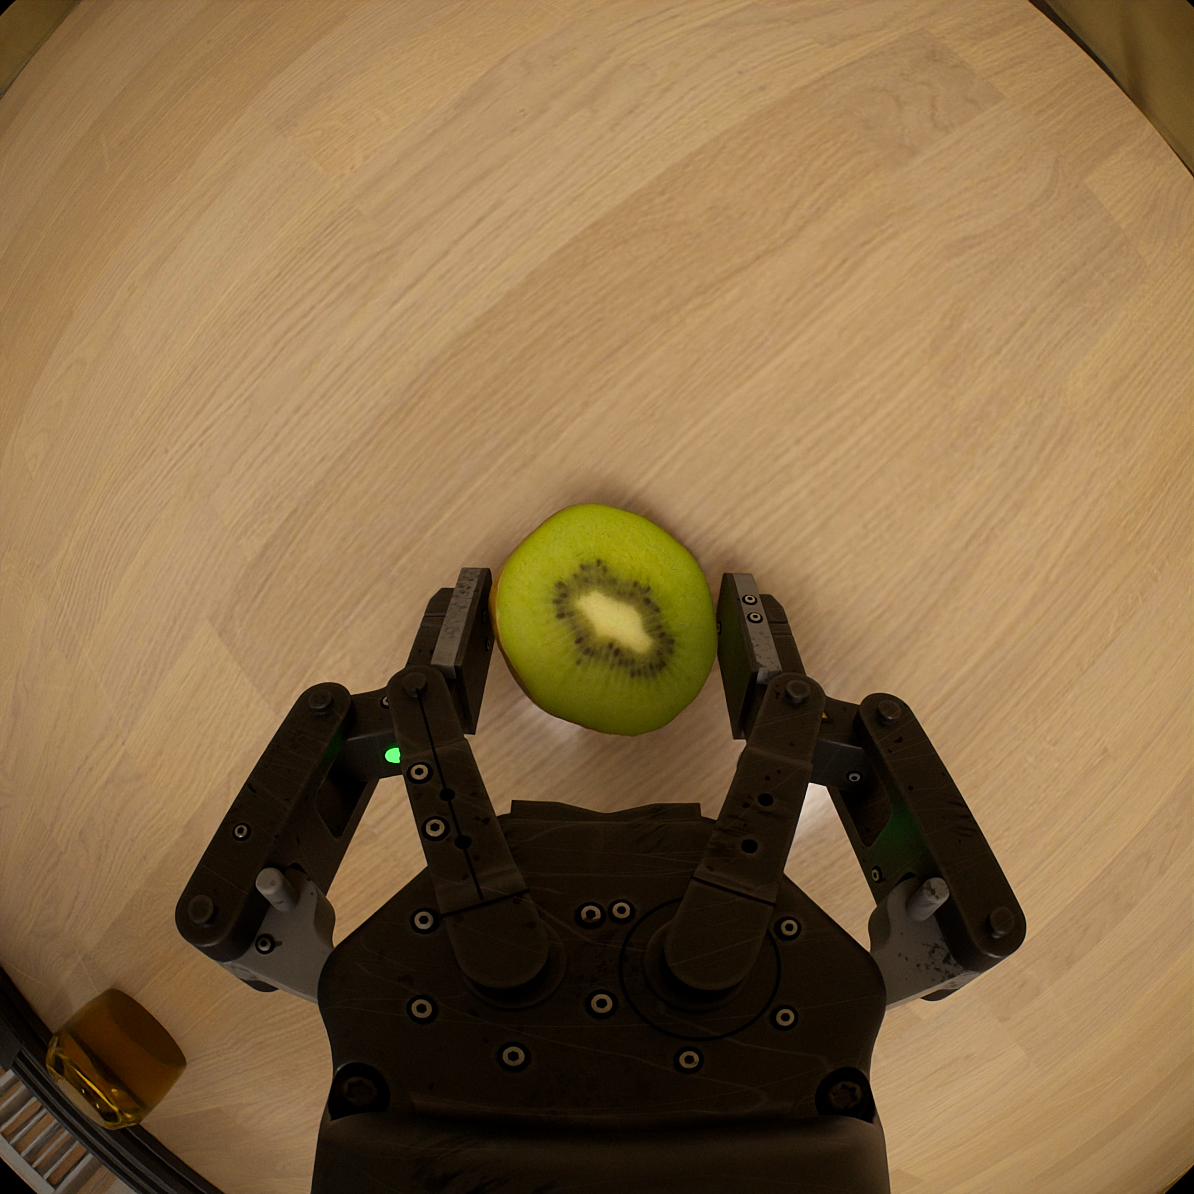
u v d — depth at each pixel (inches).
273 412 7.10
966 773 6.71
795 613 6.74
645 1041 2.42
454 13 6.24
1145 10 3.08
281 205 6.81
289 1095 8.72
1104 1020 6.82
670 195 6.36
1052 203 5.73
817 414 6.49
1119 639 6.30
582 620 5.44
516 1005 2.54
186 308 7.10
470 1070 2.25
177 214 6.97
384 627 7.22
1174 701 6.24
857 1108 2.03
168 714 7.77
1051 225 5.79
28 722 8.35
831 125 6.02
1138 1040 6.78
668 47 6.07
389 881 7.62
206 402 7.19
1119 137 5.29
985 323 6.12
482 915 2.69
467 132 6.48
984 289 6.07
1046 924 6.78
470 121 6.46
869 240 6.18
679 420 6.65
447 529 7.02
